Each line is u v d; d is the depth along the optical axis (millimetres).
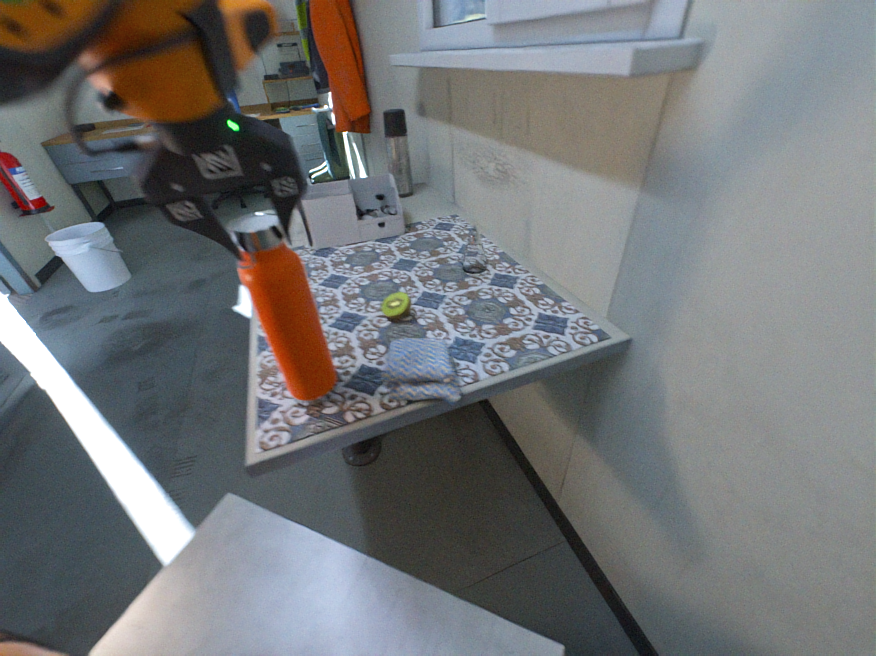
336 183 1053
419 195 1307
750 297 440
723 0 390
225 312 2150
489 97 855
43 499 1275
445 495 1191
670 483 638
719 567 586
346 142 2962
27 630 976
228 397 1604
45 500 1272
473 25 827
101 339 2016
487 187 975
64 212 3063
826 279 370
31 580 1072
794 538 465
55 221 2922
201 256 2798
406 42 1239
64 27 146
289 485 1256
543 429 1034
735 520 537
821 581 448
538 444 1089
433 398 539
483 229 1035
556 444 986
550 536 1073
